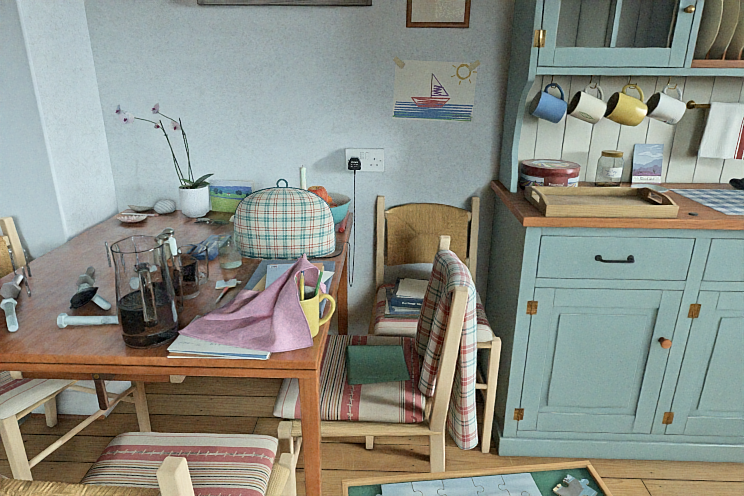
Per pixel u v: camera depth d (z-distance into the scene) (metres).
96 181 1.891
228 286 1.311
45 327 1.118
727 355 1.626
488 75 1.831
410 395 1.300
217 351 1.016
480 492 0.832
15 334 1.089
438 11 1.759
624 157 1.876
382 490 0.834
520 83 1.629
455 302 1.133
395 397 1.290
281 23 1.796
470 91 1.851
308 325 1.039
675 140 1.850
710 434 1.725
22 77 1.552
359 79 1.850
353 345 1.474
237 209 1.528
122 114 1.809
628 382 1.671
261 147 1.945
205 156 1.964
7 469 1.698
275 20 1.793
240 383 2.161
